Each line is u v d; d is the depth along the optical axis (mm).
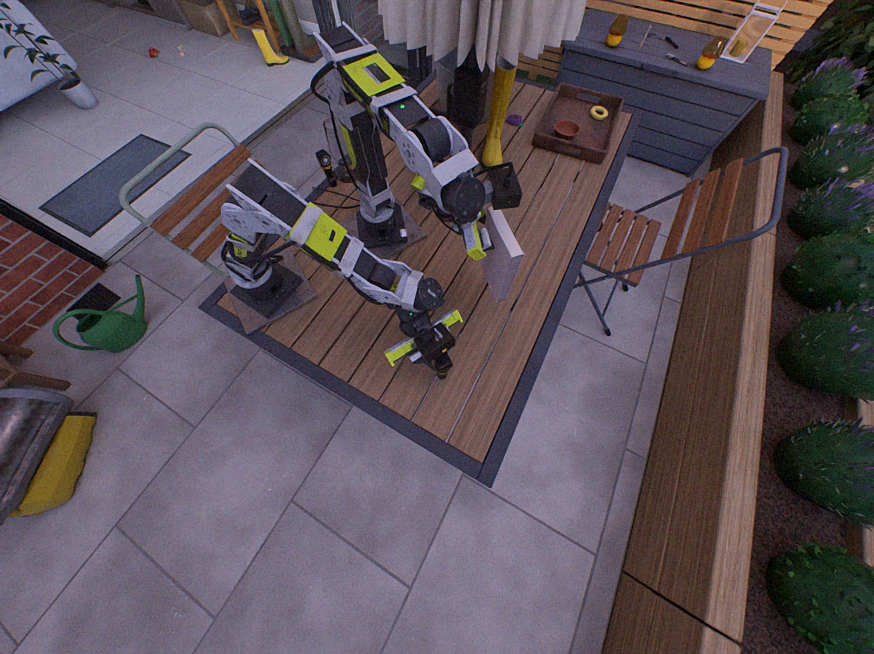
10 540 1186
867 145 1287
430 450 650
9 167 2184
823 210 1251
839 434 825
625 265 1188
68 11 3364
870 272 1007
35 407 1158
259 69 2706
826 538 875
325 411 1398
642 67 1662
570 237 897
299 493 1254
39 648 1043
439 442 656
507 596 1101
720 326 1250
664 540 1013
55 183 2097
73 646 1046
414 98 446
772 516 902
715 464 967
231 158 1025
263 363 1502
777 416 1028
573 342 1530
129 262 1784
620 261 1197
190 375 1479
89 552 1169
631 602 1016
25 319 1532
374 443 1336
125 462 1311
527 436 1340
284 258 857
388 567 1143
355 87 432
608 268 1183
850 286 1044
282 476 1283
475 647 1041
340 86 492
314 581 1127
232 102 2486
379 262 560
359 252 525
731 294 1276
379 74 452
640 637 921
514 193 486
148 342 1558
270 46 2623
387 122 438
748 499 885
